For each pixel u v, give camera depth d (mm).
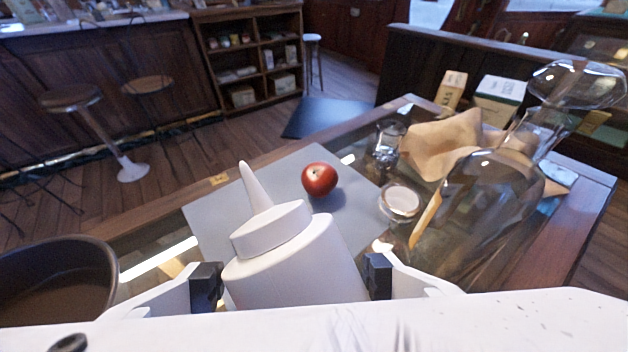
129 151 2227
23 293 279
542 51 912
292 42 2772
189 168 2032
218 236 334
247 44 2314
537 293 66
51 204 1739
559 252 313
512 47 958
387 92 1545
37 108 1718
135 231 351
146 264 380
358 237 330
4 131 1679
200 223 351
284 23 2741
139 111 2121
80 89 1472
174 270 475
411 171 988
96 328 54
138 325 55
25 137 1763
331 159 462
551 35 2325
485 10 2280
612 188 402
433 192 896
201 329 53
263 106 2846
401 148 475
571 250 315
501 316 56
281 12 2304
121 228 349
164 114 2261
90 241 268
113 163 2094
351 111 2743
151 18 1736
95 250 277
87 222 1613
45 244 271
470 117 430
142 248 395
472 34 2449
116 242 342
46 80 1661
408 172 983
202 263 102
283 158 466
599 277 1301
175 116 2324
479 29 2366
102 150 2107
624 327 53
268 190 401
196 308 91
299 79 3004
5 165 1791
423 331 52
